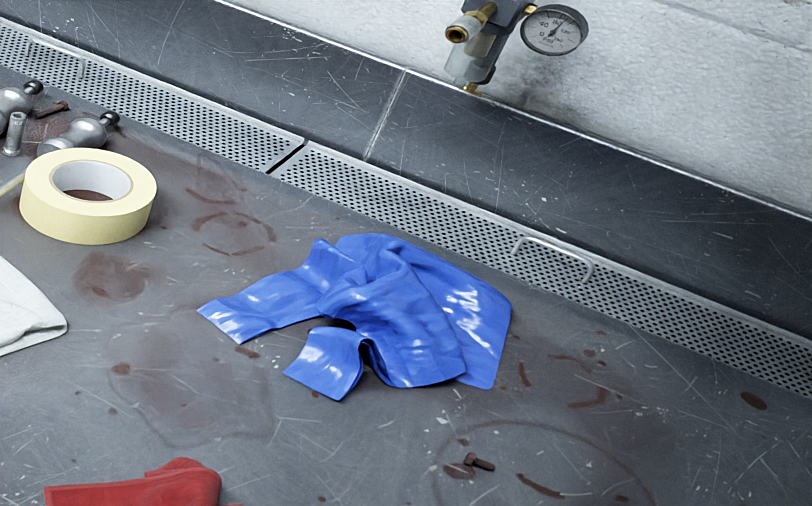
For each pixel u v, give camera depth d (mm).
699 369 1275
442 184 1494
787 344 1359
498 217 1470
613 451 1152
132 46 1611
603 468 1131
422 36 1431
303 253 1332
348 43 1484
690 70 1302
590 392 1217
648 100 1341
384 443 1113
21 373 1114
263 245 1332
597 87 1361
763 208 1317
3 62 1596
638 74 1331
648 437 1176
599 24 1323
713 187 1331
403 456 1104
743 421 1217
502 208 1472
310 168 1503
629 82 1341
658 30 1296
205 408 1114
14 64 1596
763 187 1331
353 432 1119
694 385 1252
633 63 1328
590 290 1385
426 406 1163
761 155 1313
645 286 1408
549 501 1086
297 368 1175
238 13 1506
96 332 1175
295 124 1552
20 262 1243
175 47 1578
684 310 1382
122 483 1017
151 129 1491
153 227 1328
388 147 1503
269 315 1230
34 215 1283
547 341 1273
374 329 1217
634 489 1115
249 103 1569
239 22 1512
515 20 1204
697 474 1145
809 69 1244
